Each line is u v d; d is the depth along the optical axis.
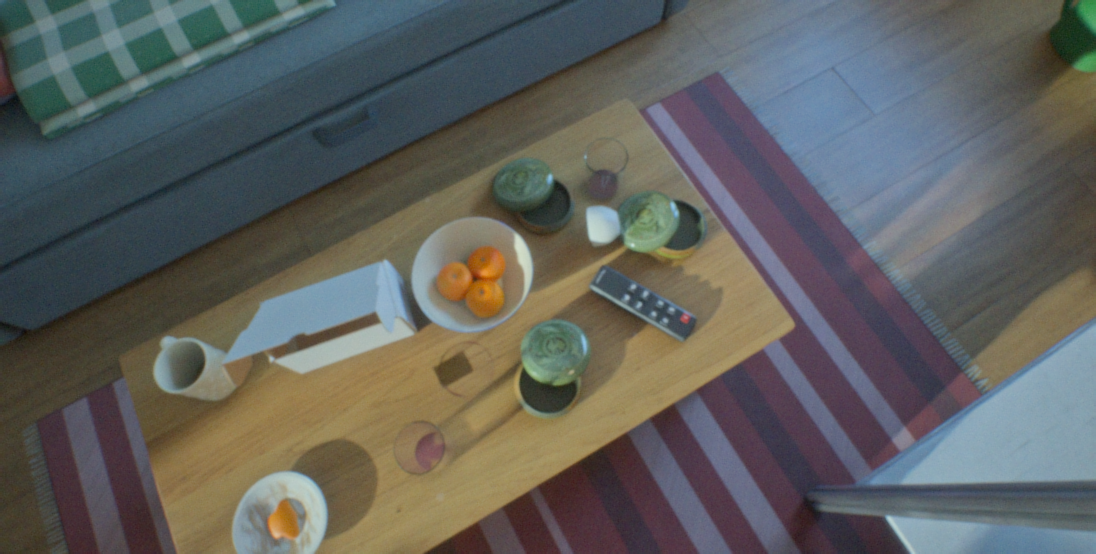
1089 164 1.522
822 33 1.691
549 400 0.887
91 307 1.449
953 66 1.641
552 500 1.262
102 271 1.335
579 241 0.981
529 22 1.391
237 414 0.894
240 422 0.890
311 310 0.765
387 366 0.915
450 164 1.566
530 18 1.395
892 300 1.399
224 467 0.867
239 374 0.728
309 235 1.503
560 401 0.886
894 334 1.370
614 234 0.934
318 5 1.181
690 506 1.251
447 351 0.921
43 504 1.287
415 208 1.010
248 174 1.322
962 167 1.528
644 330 0.926
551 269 0.965
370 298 0.745
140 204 1.245
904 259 1.442
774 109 1.603
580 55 1.591
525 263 0.915
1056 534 1.009
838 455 1.279
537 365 0.863
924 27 1.691
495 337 0.928
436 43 1.286
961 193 1.501
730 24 1.709
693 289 0.947
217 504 0.849
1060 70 1.629
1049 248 1.443
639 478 1.274
